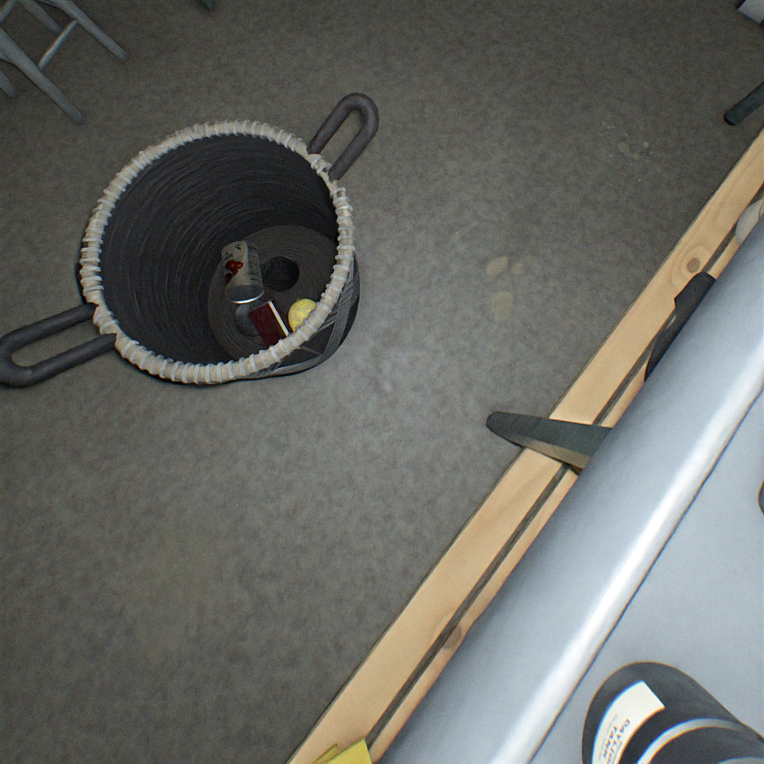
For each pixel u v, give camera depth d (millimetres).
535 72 1468
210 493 1094
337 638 1009
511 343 1208
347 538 1068
